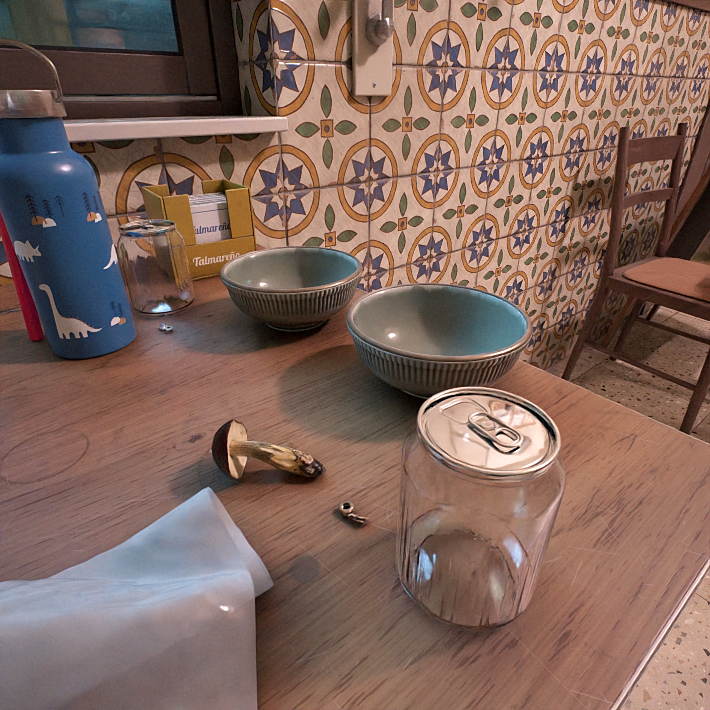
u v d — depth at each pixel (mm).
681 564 227
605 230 1684
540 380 375
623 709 812
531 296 1525
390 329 406
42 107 331
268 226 823
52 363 404
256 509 259
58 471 287
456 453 168
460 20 916
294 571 225
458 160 1064
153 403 350
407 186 995
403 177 979
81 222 366
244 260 488
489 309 390
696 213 1647
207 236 579
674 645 906
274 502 264
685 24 1479
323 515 255
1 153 341
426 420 185
